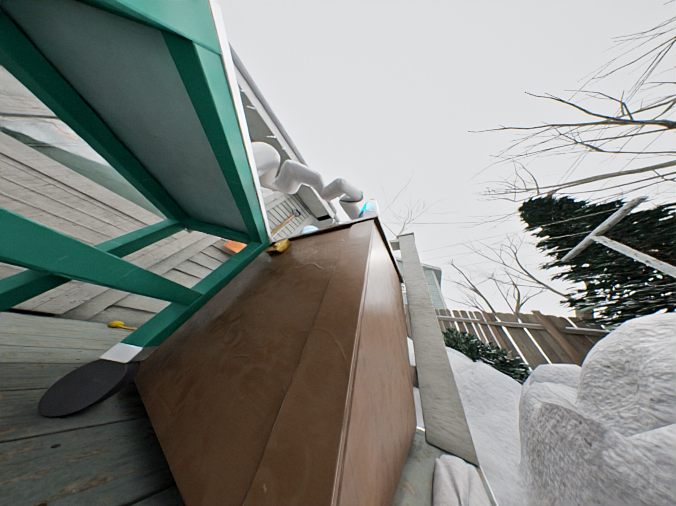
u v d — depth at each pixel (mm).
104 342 434
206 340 237
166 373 212
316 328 161
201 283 305
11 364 239
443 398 328
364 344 147
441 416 310
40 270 245
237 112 193
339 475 81
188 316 277
